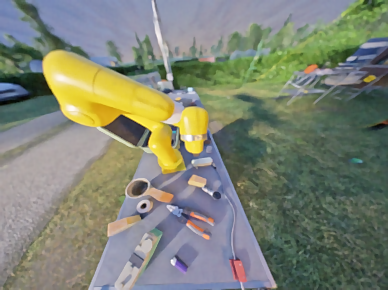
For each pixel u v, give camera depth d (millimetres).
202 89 3972
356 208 735
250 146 1304
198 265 264
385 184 843
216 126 1758
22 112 3238
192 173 481
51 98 4767
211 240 299
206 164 501
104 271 267
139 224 341
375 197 775
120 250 296
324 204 764
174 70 3420
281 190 861
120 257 285
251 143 1341
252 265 258
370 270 529
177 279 249
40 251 676
